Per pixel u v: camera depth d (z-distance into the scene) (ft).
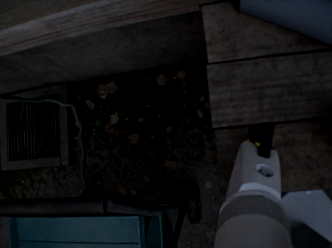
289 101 1.569
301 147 1.541
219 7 1.702
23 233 2.682
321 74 1.523
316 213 3.872
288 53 1.590
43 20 2.986
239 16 1.666
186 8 2.939
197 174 4.420
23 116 5.192
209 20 1.717
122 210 1.782
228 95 1.665
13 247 2.631
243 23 1.658
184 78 4.544
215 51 1.699
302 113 1.546
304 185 1.527
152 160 4.628
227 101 1.668
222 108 1.675
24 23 3.058
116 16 3.024
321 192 3.867
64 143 4.916
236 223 0.898
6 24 3.053
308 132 1.533
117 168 4.787
